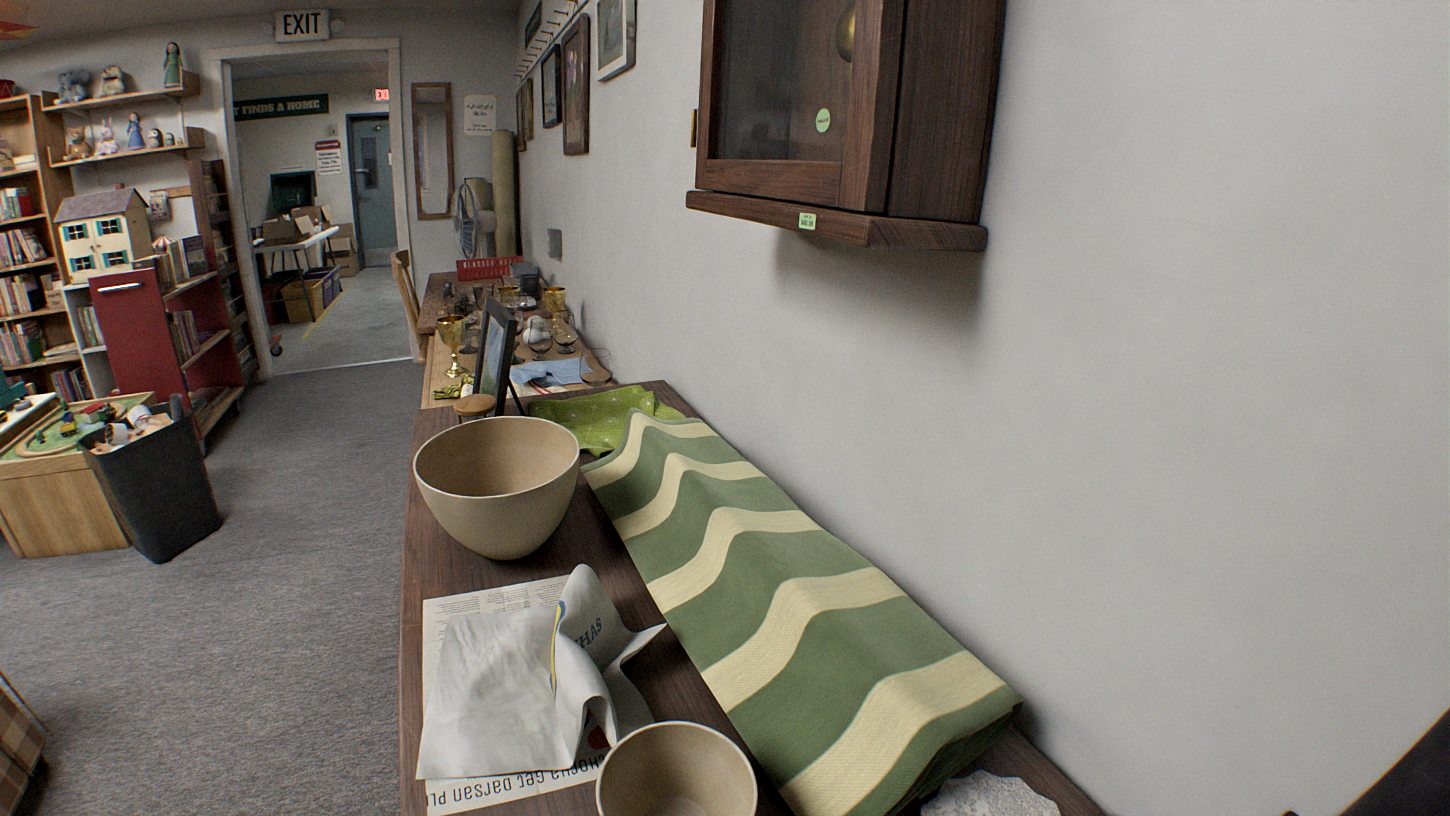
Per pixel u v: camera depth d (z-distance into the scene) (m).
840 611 0.409
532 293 2.114
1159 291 0.284
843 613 0.408
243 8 2.154
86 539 1.442
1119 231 0.302
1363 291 0.178
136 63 2.075
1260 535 0.236
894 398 0.532
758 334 0.769
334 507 1.956
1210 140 0.237
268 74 5.096
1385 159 0.157
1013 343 0.396
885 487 0.559
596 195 1.508
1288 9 0.178
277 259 5.709
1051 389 0.369
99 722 0.922
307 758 1.014
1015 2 0.330
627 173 1.226
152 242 2.479
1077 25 0.293
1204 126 0.238
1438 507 0.150
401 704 0.392
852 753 0.336
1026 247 0.372
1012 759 0.362
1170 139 0.258
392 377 3.244
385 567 1.681
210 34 2.214
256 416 2.624
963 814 0.319
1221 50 0.217
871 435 0.571
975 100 0.360
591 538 0.625
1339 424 0.195
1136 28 0.258
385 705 1.197
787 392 0.718
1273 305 0.222
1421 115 0.137
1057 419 0.366
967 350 0.440
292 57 2.530
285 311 4.614
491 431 0.646
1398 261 0.160
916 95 0.338
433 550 0.580
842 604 0.422
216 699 1.093
